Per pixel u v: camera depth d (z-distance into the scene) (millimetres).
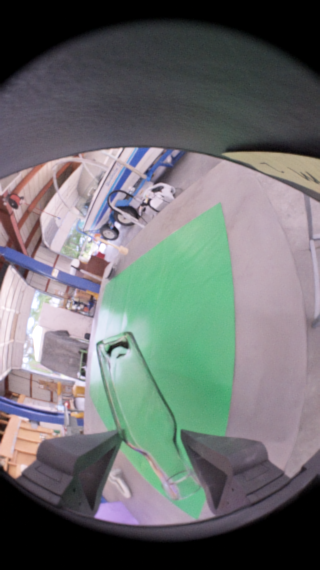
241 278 129
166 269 235
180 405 127
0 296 2366
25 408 1327
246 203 145
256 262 120
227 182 181
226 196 175
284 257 98
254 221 131
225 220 166
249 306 114
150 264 288
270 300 100
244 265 130
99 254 5976
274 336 87
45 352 1964
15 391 2993
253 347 98
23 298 4288
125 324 294
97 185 3974
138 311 267
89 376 434
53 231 5899
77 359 2086
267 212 120
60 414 1776
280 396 64
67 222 6723
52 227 5734
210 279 159
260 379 82
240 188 157
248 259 128
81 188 7003
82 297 3417
